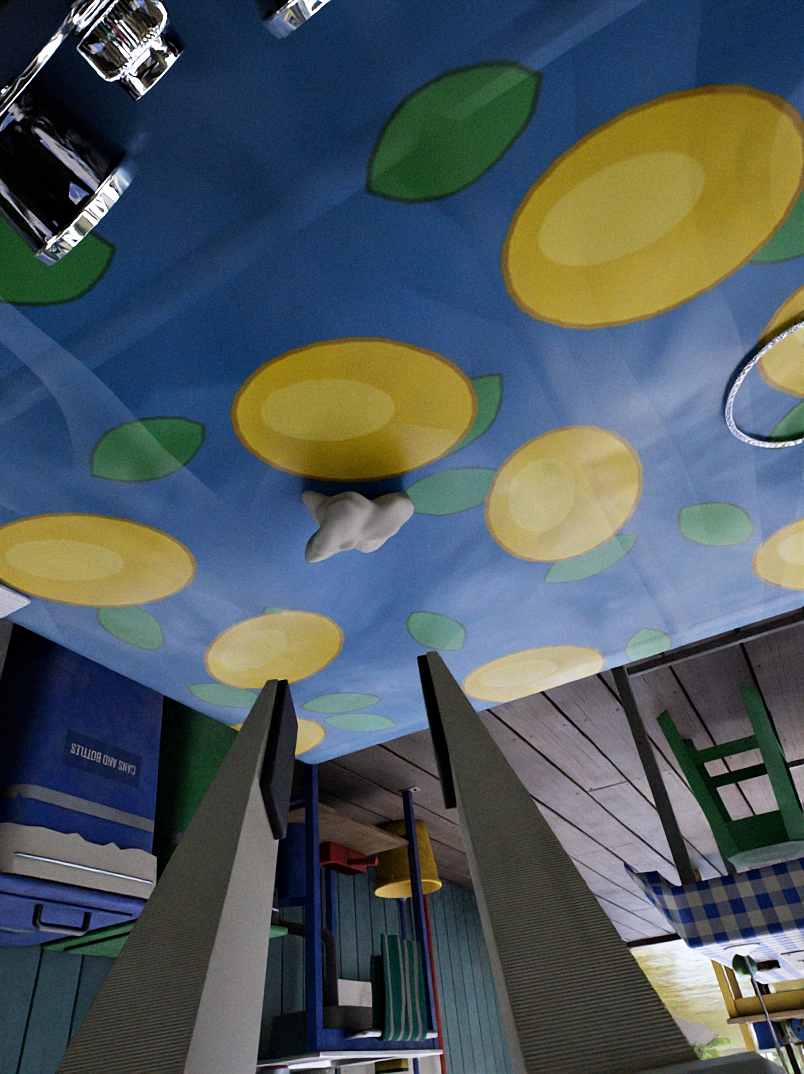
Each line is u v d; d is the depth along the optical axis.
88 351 0.198
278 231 0.176
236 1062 0.077
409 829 2.565
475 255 0.186
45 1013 1.694
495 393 0.223
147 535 0.261
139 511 0.251
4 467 0.229
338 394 0.218
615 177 0.173
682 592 0.328
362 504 0.231
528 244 0.185
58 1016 1.718
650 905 5.032
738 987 3.825
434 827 3.078
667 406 0.235
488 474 0.253
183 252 0.178
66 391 0.208
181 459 0.233
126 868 1.360
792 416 0.244
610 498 0.270
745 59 0.155
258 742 0.116
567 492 0.265
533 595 0.319
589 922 0.071
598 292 0.198
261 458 0.236
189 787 1.630
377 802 2.751
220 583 0.289
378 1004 1.896
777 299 0.205
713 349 0.218
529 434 0.239
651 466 0.257
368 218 0.175
